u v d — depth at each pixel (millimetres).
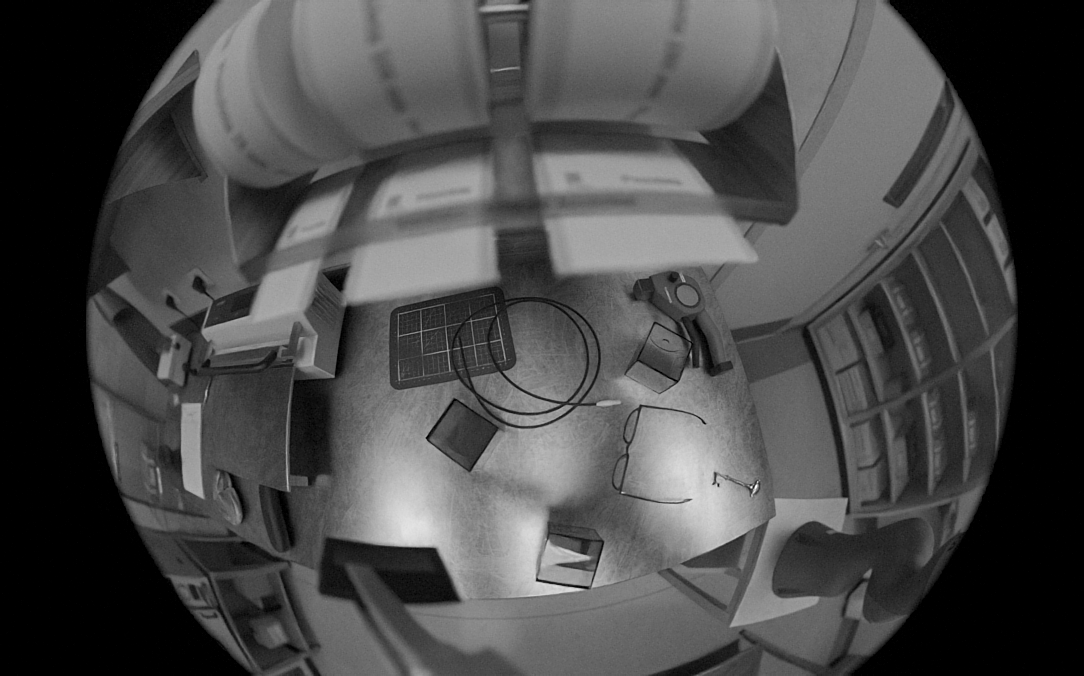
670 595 871
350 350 491
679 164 223
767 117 172
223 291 423
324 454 390
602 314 545
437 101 128
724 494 386
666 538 357
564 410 460
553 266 595
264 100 69
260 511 295
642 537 360
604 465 419
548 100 146
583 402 467
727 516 366
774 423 1280
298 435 398
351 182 205
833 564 230
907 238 634
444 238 169
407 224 157
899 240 652
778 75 133
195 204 203
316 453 388
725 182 222
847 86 185
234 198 117
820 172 407
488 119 176
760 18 68
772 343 1520
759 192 219
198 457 288
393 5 60
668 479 406
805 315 1342
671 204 175
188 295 359
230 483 291
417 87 112
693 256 169
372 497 368
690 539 352
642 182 203
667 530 363
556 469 415
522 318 536
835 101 229
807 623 510
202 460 293
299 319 380
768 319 1254
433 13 71
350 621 647
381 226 153
